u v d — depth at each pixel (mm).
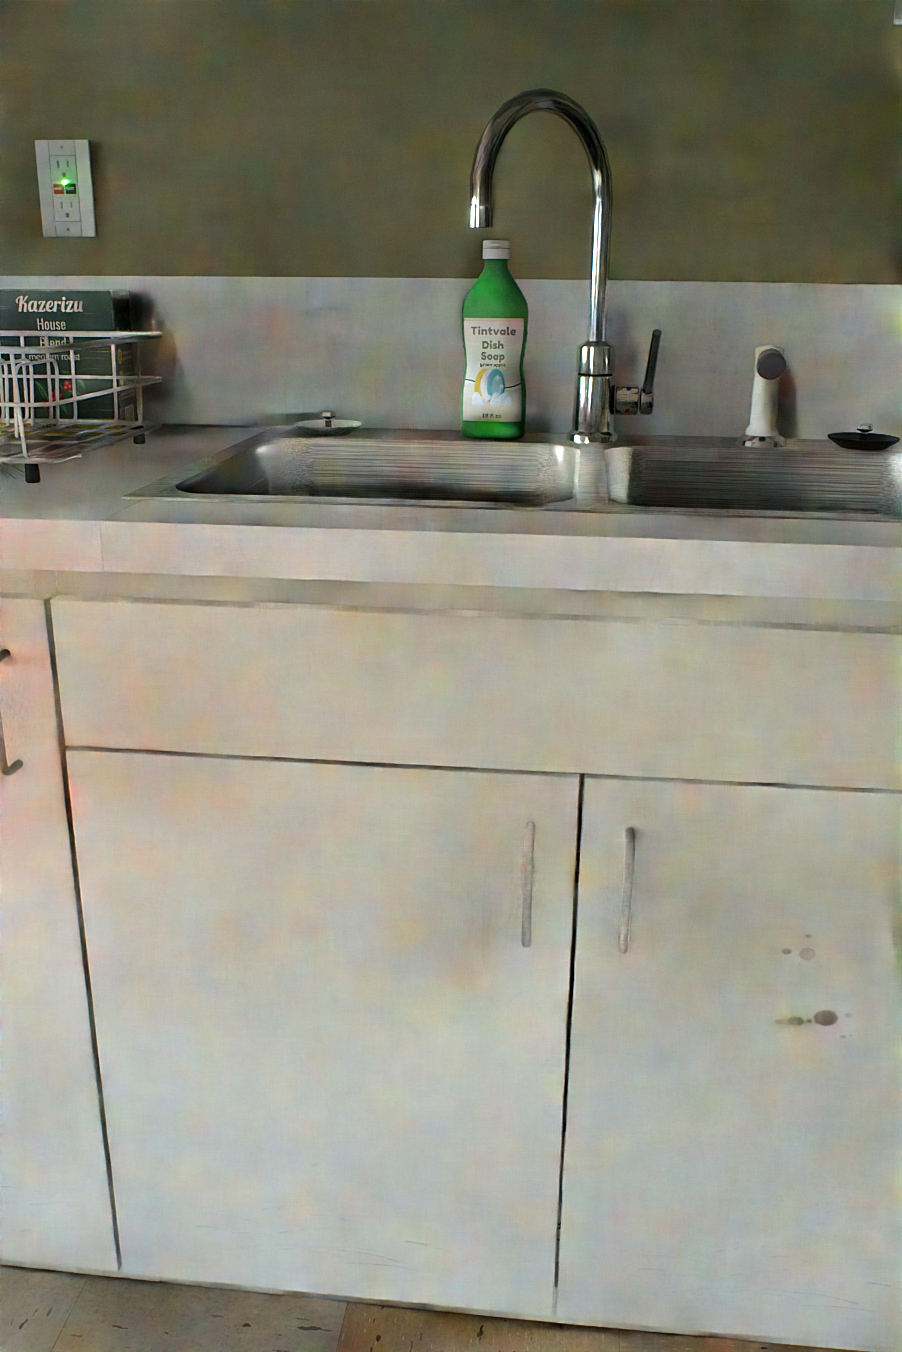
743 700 946
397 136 1411
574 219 1420
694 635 934
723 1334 1282
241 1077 1123
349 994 1079
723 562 893
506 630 950
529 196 1417
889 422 1435
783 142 1366
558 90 1376
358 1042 1095
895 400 1426
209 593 988
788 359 1425
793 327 1412
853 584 888
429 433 1461
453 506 998
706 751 964
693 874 1001
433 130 1405
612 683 954
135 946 1088
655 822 989
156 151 1448
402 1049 1092
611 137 1386
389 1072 1102
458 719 979
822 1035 1037
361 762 1010
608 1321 1171
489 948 1047
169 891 1065
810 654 928
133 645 991
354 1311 1315
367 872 1036
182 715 1007
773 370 1346
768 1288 1135
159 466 1209
